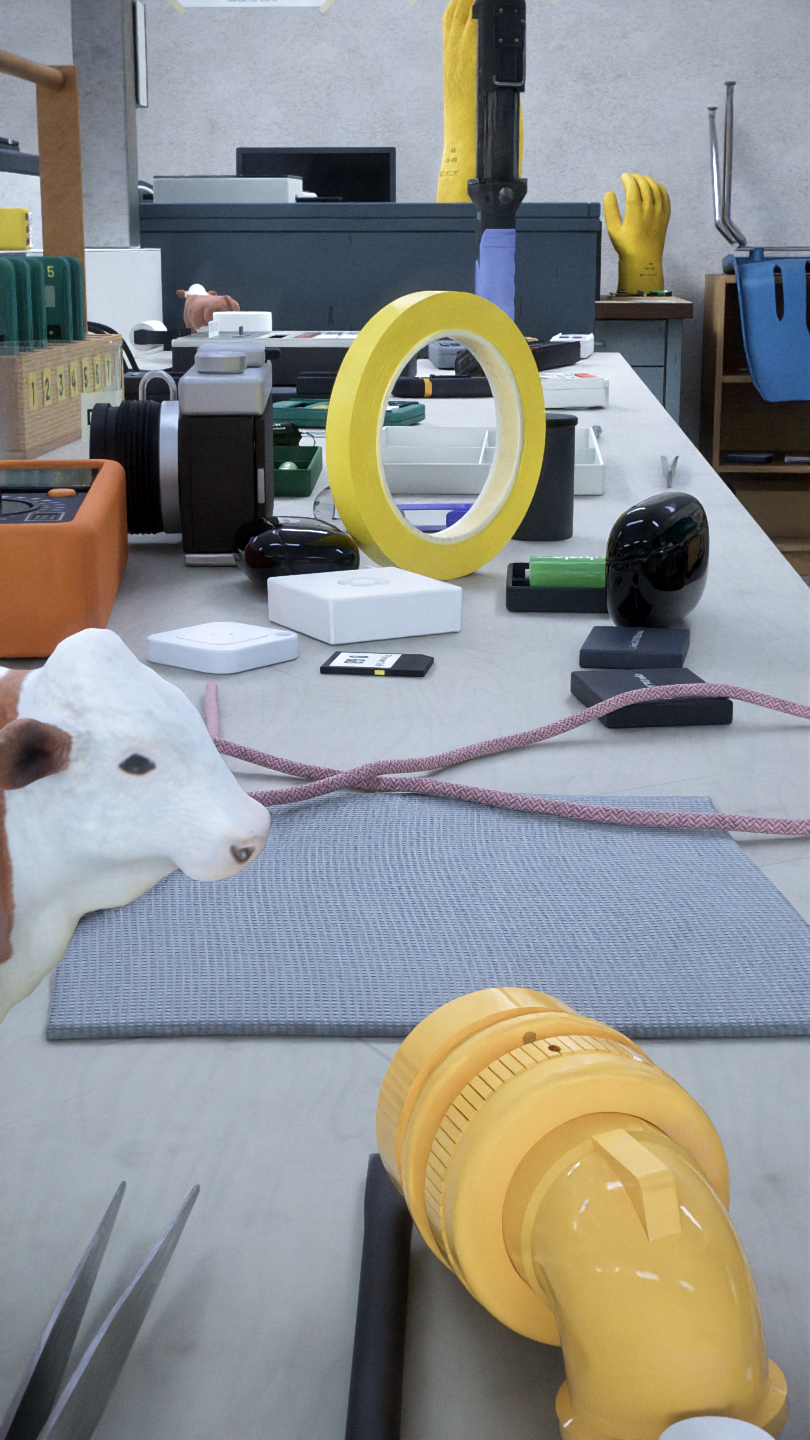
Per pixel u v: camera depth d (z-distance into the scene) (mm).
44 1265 250
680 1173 209
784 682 581
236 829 234
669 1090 223
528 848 419
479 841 424
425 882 397
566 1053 225
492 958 354
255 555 710
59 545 596
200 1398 221
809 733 520
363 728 526
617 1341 199
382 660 601
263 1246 255
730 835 426
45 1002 336
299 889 392
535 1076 221
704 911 377
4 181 2410
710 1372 198
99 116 2216
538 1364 228
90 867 239
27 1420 207
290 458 1117
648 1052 316
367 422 711
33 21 5529
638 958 354
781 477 5684
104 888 243
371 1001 333
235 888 393
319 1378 225
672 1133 223
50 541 596
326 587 651
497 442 780
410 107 5522
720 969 348
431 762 479
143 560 804
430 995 336
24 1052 316
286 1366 227
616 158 5521
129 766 230
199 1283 246
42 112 1397
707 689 529
